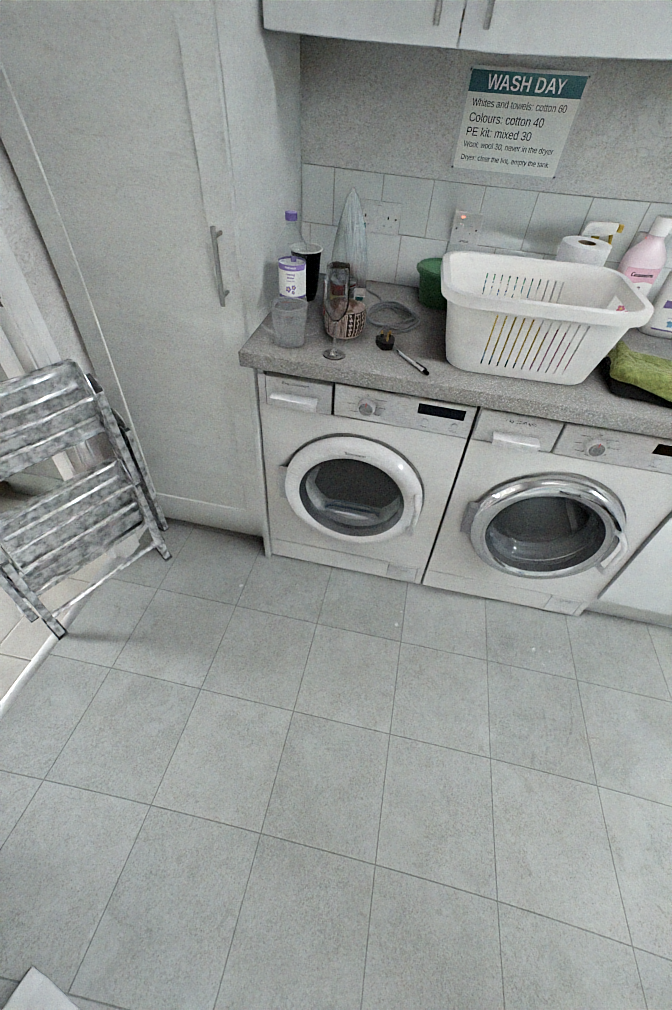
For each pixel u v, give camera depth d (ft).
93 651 4.773
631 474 3.886
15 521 4.057
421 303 4.571
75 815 3.801
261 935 3.384
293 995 3.207
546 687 4.843
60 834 3.715
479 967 3.363
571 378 3.556
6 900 3.456
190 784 3.993
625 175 3.981
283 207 4.091
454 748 4.349
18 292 3.435
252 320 3.849
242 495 5.226
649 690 4.910
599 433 3.659
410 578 5.570
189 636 4.966
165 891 3.513
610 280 3.681
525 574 4.849
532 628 5.340
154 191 3.152
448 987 3.286
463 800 4.054
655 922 3.626
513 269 3.804
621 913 3.638
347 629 5.164
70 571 4.836
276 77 3.454
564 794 4.152
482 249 4.539
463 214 4.341
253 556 5.799
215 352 3.957
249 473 4.917
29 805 3.836
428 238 4.565
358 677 4.776
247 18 2.884
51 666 4.637
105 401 4.134
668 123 3.733
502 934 3.487
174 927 3.388
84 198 3.283
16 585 4.236
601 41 2.798
